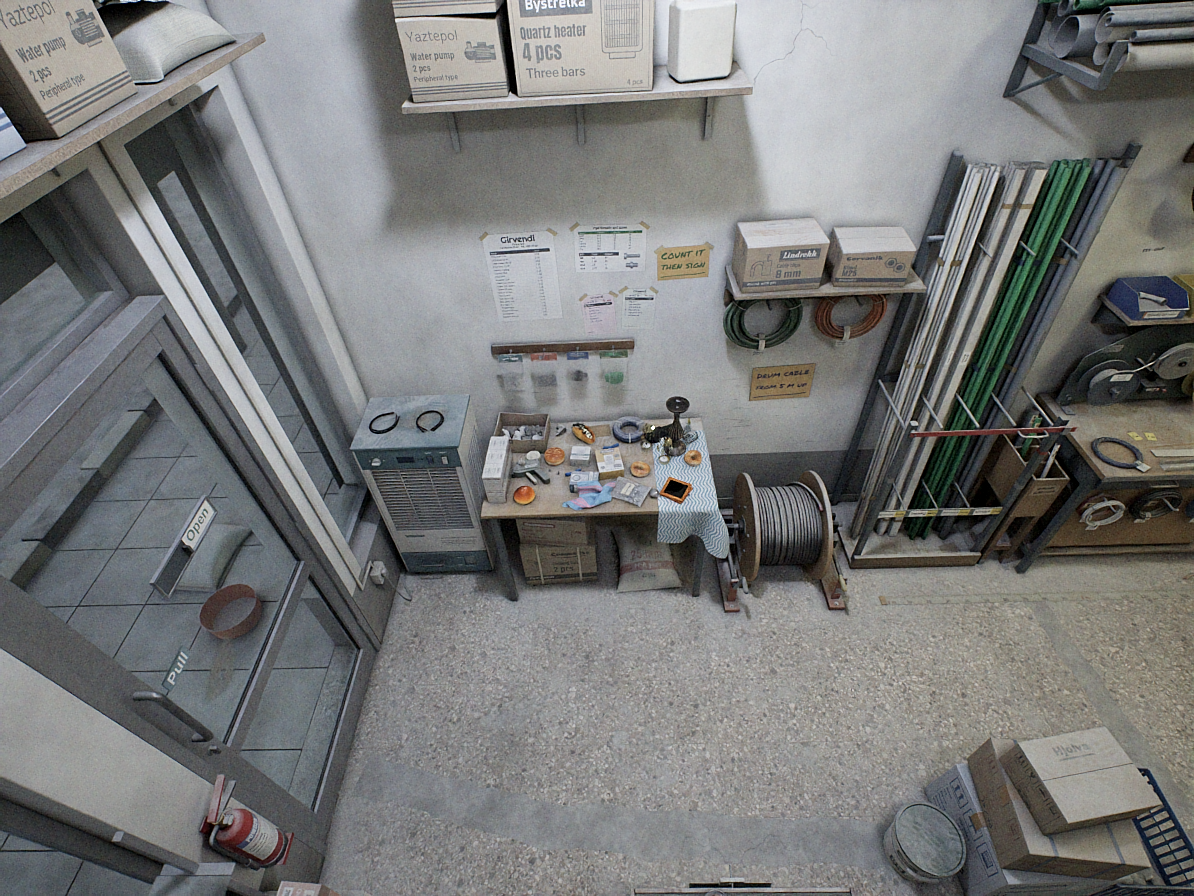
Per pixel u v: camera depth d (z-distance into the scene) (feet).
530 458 9.824
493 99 6.221
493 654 10.310
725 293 8.787
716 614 10.617
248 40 5.432
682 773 8.841
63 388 4.727
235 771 6.551
